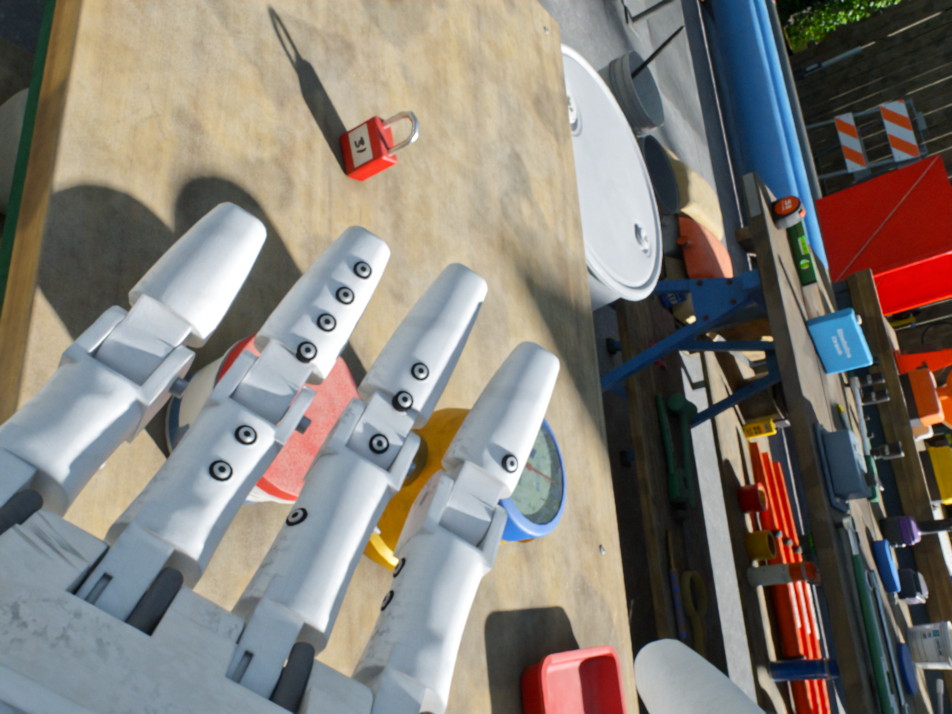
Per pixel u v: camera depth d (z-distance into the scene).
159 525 0.106
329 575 0.116
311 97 0.644
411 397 0.142
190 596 0.103
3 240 0.569
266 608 0.107
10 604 0.080
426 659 0.116
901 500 2.465
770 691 2.665
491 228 0.830
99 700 0.076
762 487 2.925
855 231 2.978
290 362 0.135
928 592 2.360
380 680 0.111
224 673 0.091
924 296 3.084
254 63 0.599
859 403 2.321
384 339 0.640
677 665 0.109
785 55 6.493
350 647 0.529
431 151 0.772
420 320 0.149
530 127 0.973
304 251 0.591
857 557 1.774
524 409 0.149
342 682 0.106
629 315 2.459
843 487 1.830
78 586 0.098
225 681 0.090
